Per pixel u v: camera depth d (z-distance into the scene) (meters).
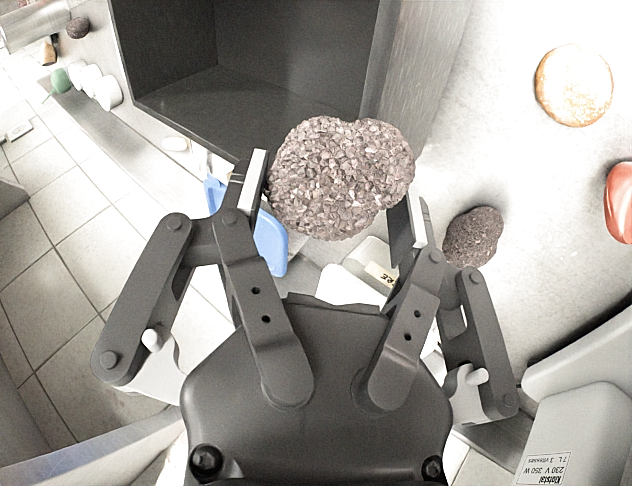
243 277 0.091
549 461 0.242
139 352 0.078
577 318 0.277
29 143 0.691
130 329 0.079
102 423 0.364
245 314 0.084
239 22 0.312
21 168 0.632
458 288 0.117
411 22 0.122
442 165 0.290
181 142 0.583
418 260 0.115
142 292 0.085
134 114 0.676
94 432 0.354
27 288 0.459
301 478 0.065
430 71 0.182
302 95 0.329
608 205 0.170
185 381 0.078
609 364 0.238
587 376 0.265
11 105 0.806
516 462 0.379
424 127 0.245
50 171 0.636
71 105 0.790
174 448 0.366
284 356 0.078
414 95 0.180
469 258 0.270
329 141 0.123
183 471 0.349
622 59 0.138
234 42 0.336
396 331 0.091
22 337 0.407
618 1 0.118
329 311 0.097
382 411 0.077
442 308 0.129
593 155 0.190
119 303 0.082
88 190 0.615
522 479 0.257
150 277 0.089
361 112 0.153
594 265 0.235
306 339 0.090
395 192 0.122
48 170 0.638
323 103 0.319
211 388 0.076
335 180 0.119
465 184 0.286
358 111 0.299
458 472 0.384
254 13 0.293
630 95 0.147
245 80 0.346
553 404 0.301
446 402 0.087
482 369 0.094
